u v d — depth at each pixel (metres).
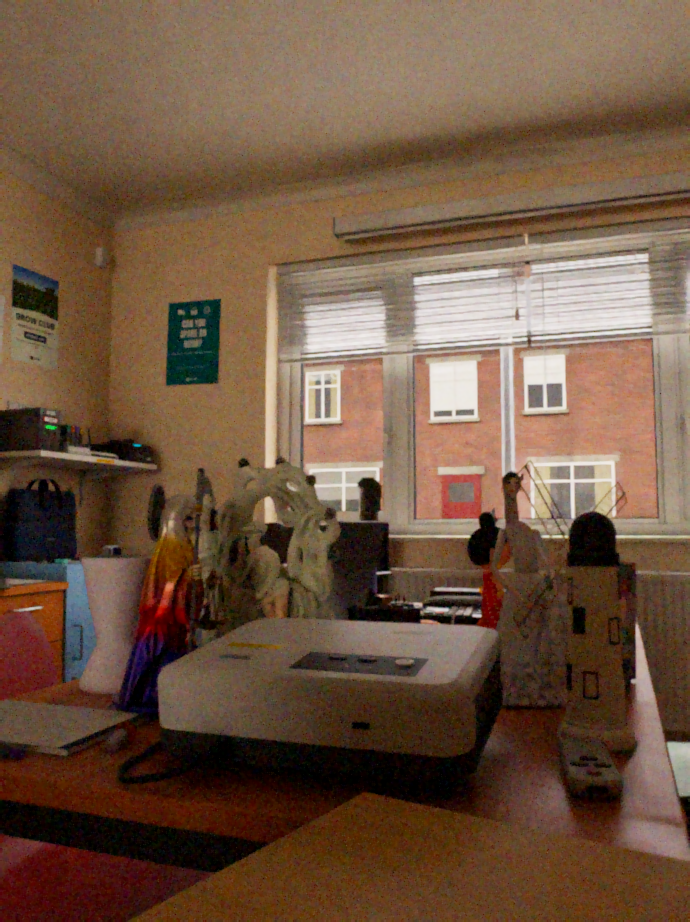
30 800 0.676
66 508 3.378
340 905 0.411
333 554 1.103
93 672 1.026
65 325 3.616
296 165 3.395
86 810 0.656
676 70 2.652
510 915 0.399
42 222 3.478
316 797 0.633
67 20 2.382
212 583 1.007
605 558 0.777
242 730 0.681
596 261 3.195
